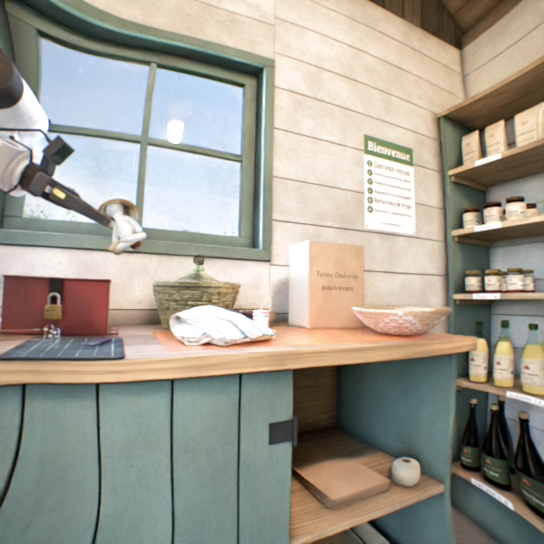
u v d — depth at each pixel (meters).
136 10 1.063
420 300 1.520
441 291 1.585
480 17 1.801
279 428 0.597
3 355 0.426
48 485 0.443
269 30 1.284
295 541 0.621
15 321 0.645
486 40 1.724
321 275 0.990
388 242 1.463
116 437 0.485
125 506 0.480
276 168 1.251
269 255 1.199
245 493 0.563
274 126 1.260
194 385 0.542
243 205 1.253
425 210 1.577
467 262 1.598
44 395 0.449
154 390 0.515
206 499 0.534
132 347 0.584
